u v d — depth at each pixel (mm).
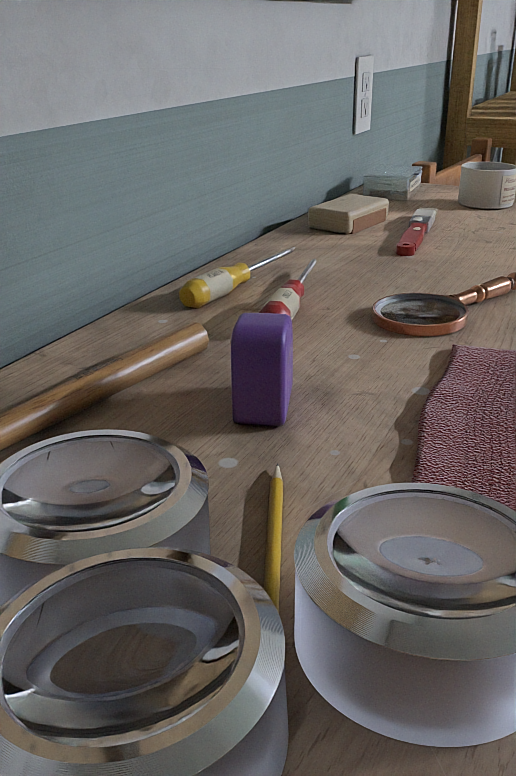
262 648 259
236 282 768
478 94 1987
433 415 516
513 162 2380
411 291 776
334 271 840
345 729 296
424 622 276
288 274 831
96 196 694
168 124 773
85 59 648
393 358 622
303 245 939
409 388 571
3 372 603
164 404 550
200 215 862
